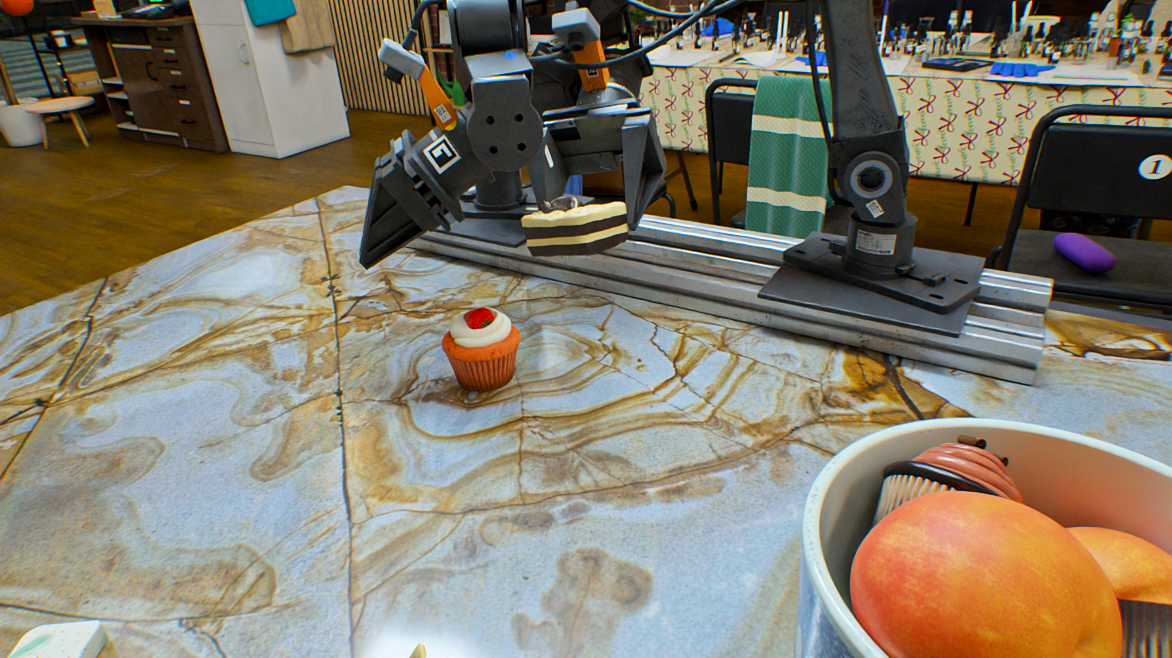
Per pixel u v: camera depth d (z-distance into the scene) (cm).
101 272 299.6
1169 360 69.5
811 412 65.3
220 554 53.9
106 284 98.9
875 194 70.9
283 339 82.5
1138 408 63.3
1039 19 231.1
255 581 51.4
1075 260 154.6
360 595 49.9
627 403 68.0
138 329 86.6
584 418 66.3
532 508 56.4
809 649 29.9
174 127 471.8
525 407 68.3
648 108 69.6
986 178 195.3
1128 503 33.7
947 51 216.0
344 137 477.6
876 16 350.3
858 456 34.5
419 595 49.6
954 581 23.6
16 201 393.4
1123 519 34.0
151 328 86.7
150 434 67.7
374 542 54.1
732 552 51.4
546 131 73.6
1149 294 143.8
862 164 70.1
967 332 68.1
